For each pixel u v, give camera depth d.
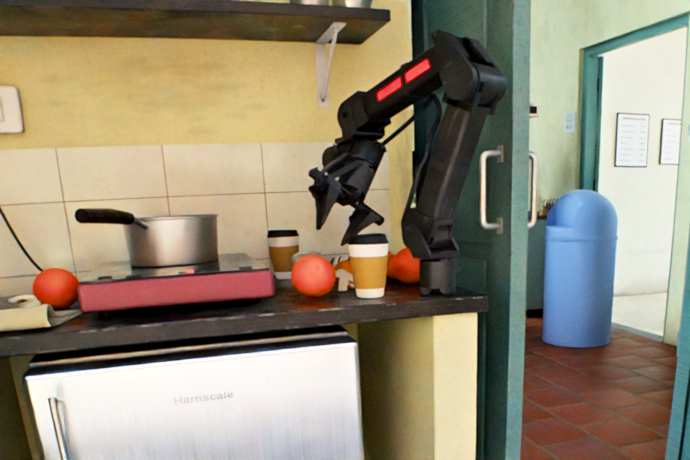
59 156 1.185
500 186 1.158
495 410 1.309
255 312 0.935
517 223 1.143
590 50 4.458
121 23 1.072
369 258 0.999
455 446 1.127
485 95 0.916
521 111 1.081
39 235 1.214
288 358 0.984
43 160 1.177
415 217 1.035
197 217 1.060
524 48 1.048
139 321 0.895
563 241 3.918
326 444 1.050
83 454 0.922
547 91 4.979
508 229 1.153
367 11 1.116
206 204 1.303
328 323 0.962
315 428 1.035
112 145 1.219
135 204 1.257
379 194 1.417
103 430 0.922
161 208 1.276
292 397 1.006
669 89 5.588
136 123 1.221
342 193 1.085
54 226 1.219
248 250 1.360
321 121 1.337
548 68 4.914
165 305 0.943
